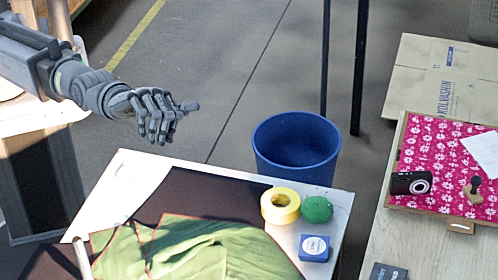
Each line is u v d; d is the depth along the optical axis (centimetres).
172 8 383.8
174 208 167.2
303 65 340.8
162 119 114.6
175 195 170.4
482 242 151.0
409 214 158.2
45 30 197.4
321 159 266.6
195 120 312.4
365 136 301.5
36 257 156.4
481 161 166.9
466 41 354.3
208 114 315.2
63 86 132.4
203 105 320.0
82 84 127.0
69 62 135.2
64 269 153.8
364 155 292.8
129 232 160.8
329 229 161.1
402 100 311.8
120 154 181.8
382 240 152.8
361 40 272.6
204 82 332.7
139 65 344.7
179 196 170.1
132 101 114.5
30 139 205.1
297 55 347.1
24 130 174.4
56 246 158.9
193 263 153.7
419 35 351.0
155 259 152.5
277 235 160.3
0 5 178.1
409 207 157.0
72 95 130.1
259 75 335.6
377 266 145.3
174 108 116.5
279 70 338.2
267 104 319.3
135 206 168.0
